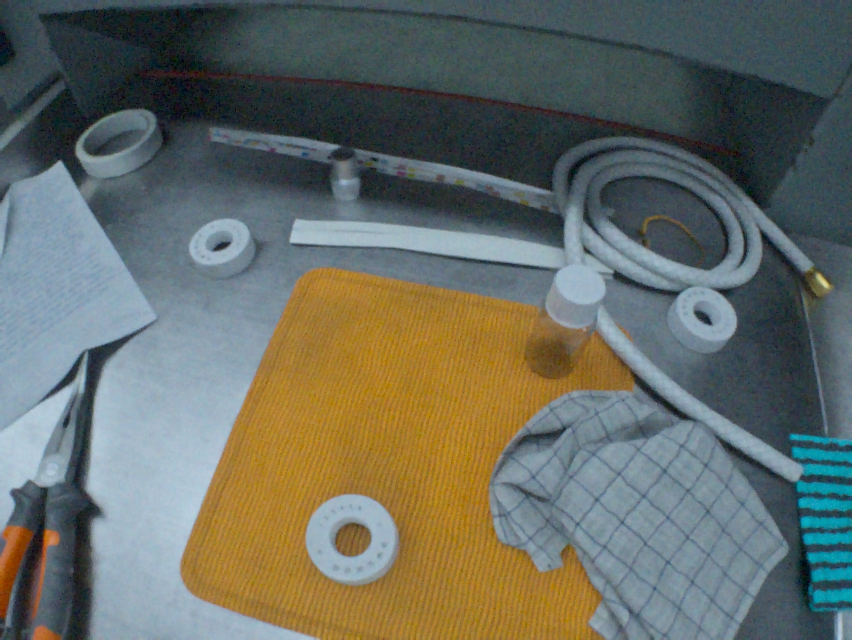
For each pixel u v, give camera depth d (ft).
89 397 1.168
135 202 1.554
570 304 0.986
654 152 1.716
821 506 1.034
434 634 0.904
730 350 1.284
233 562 0.965
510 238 1.478
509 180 1.559
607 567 0.913
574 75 2.007
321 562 0.922
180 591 0.934
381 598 0.940
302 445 1.114
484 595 0.947
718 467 0.999
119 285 1.360
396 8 1.272
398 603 0.936
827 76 1.104
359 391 1.191
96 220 1.510
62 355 1.222
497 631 0.908
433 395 1.190
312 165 1.644
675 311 1.289
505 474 1.017
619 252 1.379
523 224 1.511
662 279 1.345
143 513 1.020
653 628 0.859
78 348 1.222
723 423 1.116
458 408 1.173
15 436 1.096
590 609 0.929
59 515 0.937
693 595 0.912
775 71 1.145
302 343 1.258
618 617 0.890
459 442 1.128
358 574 0.912
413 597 0.943
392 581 0.960
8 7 1.399
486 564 0.982
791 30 1.044
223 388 1.199
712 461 1.002
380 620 0.916
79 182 1.618
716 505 0.978
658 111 1.889
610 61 2.097
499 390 1.200
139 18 1.941
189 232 1.477
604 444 1.051
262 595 0.932
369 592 0.946
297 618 0.911
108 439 1.111
